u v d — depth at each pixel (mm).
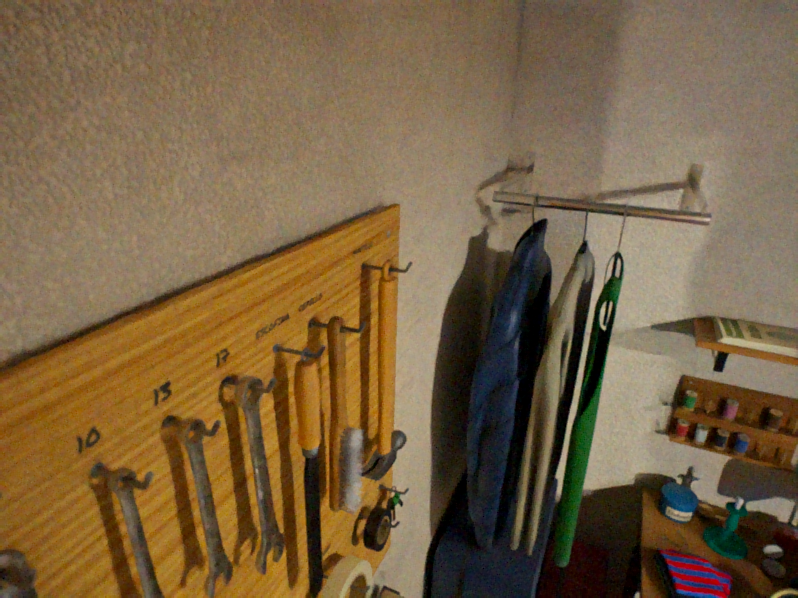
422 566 1381
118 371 352
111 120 346
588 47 1257
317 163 577
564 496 1102
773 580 1288
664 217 1030
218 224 454
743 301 1309
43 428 311
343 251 607
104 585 376
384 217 693
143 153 373
